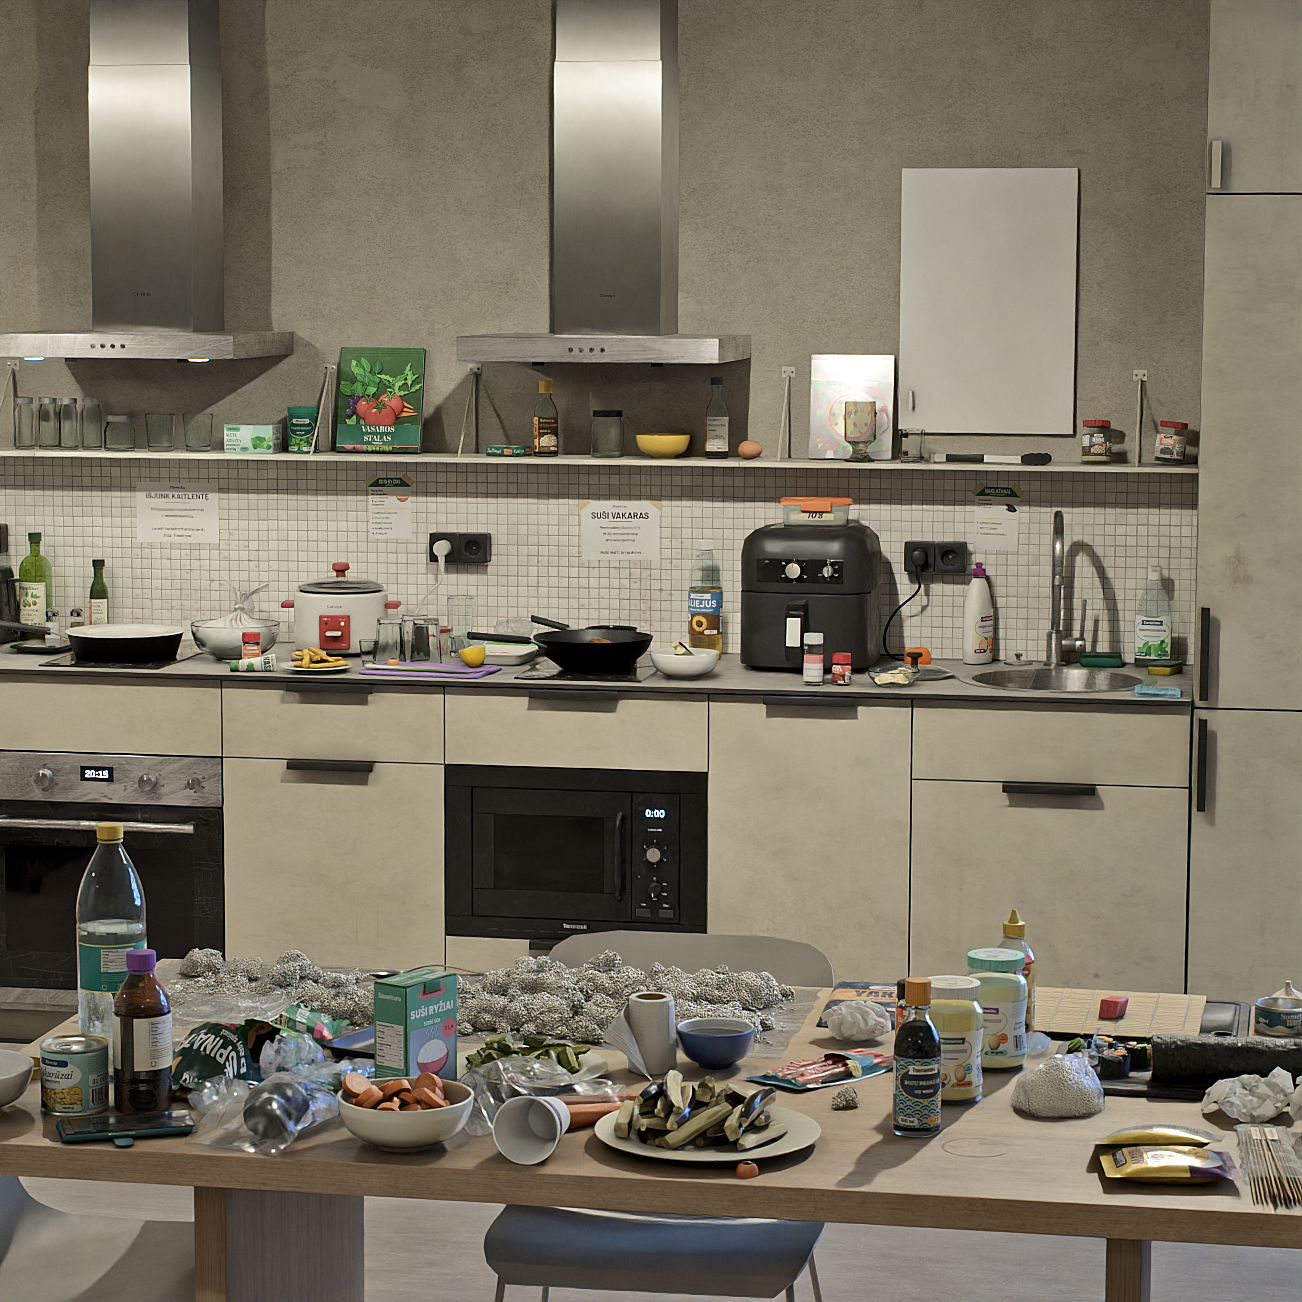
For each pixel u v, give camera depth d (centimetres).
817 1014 452.9
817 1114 399.2
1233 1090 397.3
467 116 758.8
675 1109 379.8
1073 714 689.0
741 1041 419.1
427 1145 380.0
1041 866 694.0
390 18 759.5
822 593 720.6
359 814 720.6
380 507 772.6
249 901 727.7
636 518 761.5
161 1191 629.1
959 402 743.6
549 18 752.7
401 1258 587.0
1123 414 739.1
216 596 782.9
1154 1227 360.5
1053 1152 382.4
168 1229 450.1
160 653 739.0
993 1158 379.7
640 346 709.0
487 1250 440.9
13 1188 454.3
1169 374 736.2
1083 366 739.5
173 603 785.1
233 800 725.6
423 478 770.1
